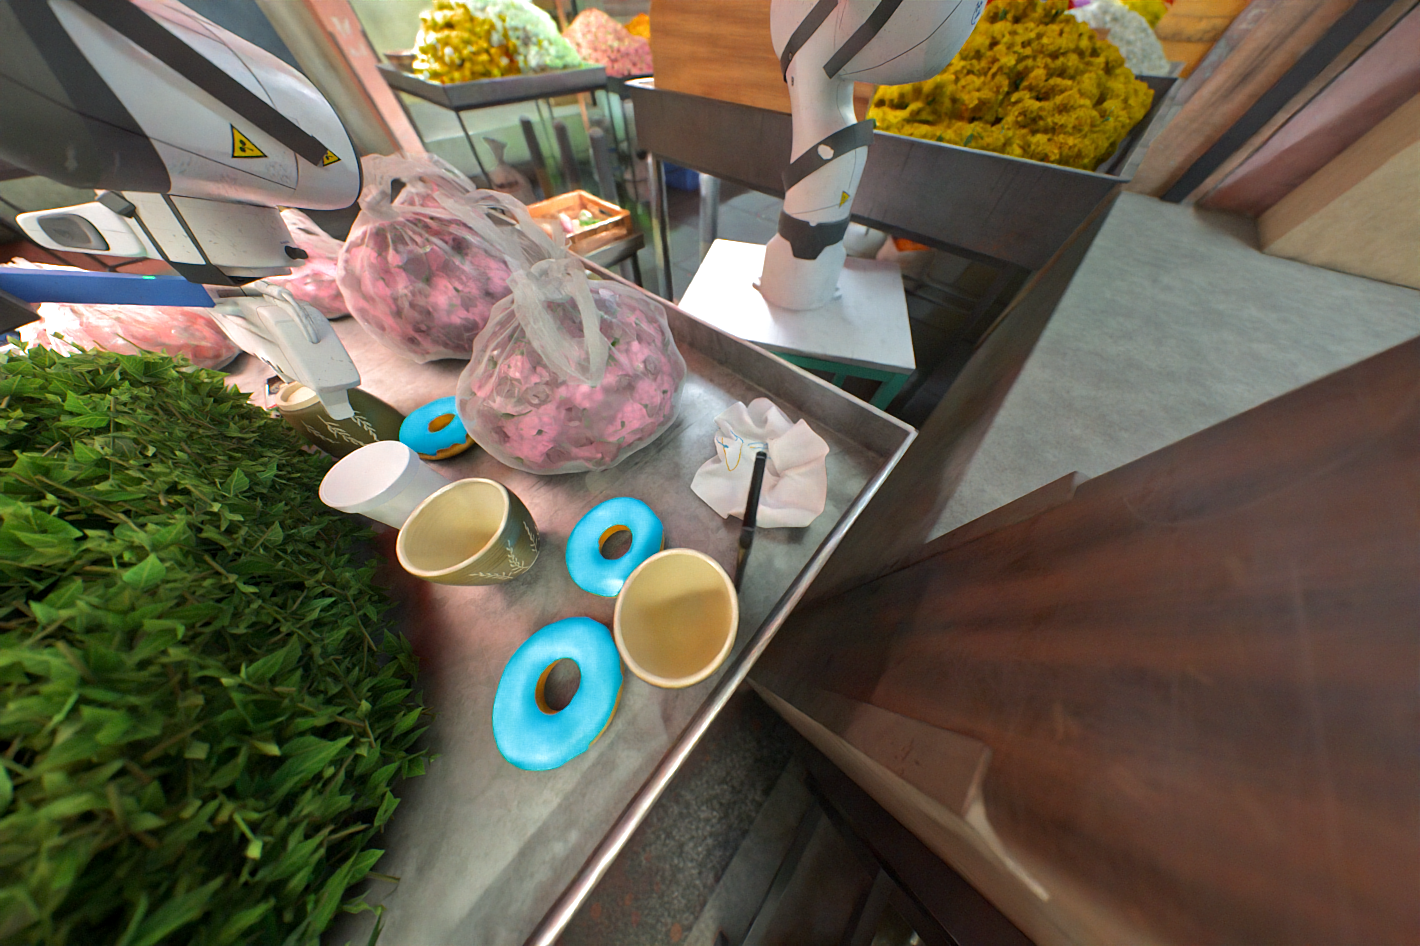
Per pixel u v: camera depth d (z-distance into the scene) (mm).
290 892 159
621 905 752
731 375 468
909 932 734
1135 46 1686
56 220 226
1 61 135
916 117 646
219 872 144
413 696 254
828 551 253
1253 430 136
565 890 194
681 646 257
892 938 729
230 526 230
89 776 126
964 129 641
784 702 435
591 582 268
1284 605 93
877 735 206
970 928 255
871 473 362
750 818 832
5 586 182
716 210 1455
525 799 218
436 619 286
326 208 265
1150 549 139
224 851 146
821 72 384
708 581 262
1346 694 75
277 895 156
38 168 161
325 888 161
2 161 1157
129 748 138
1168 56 2075
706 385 457
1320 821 67
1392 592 79
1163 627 115
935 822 194
